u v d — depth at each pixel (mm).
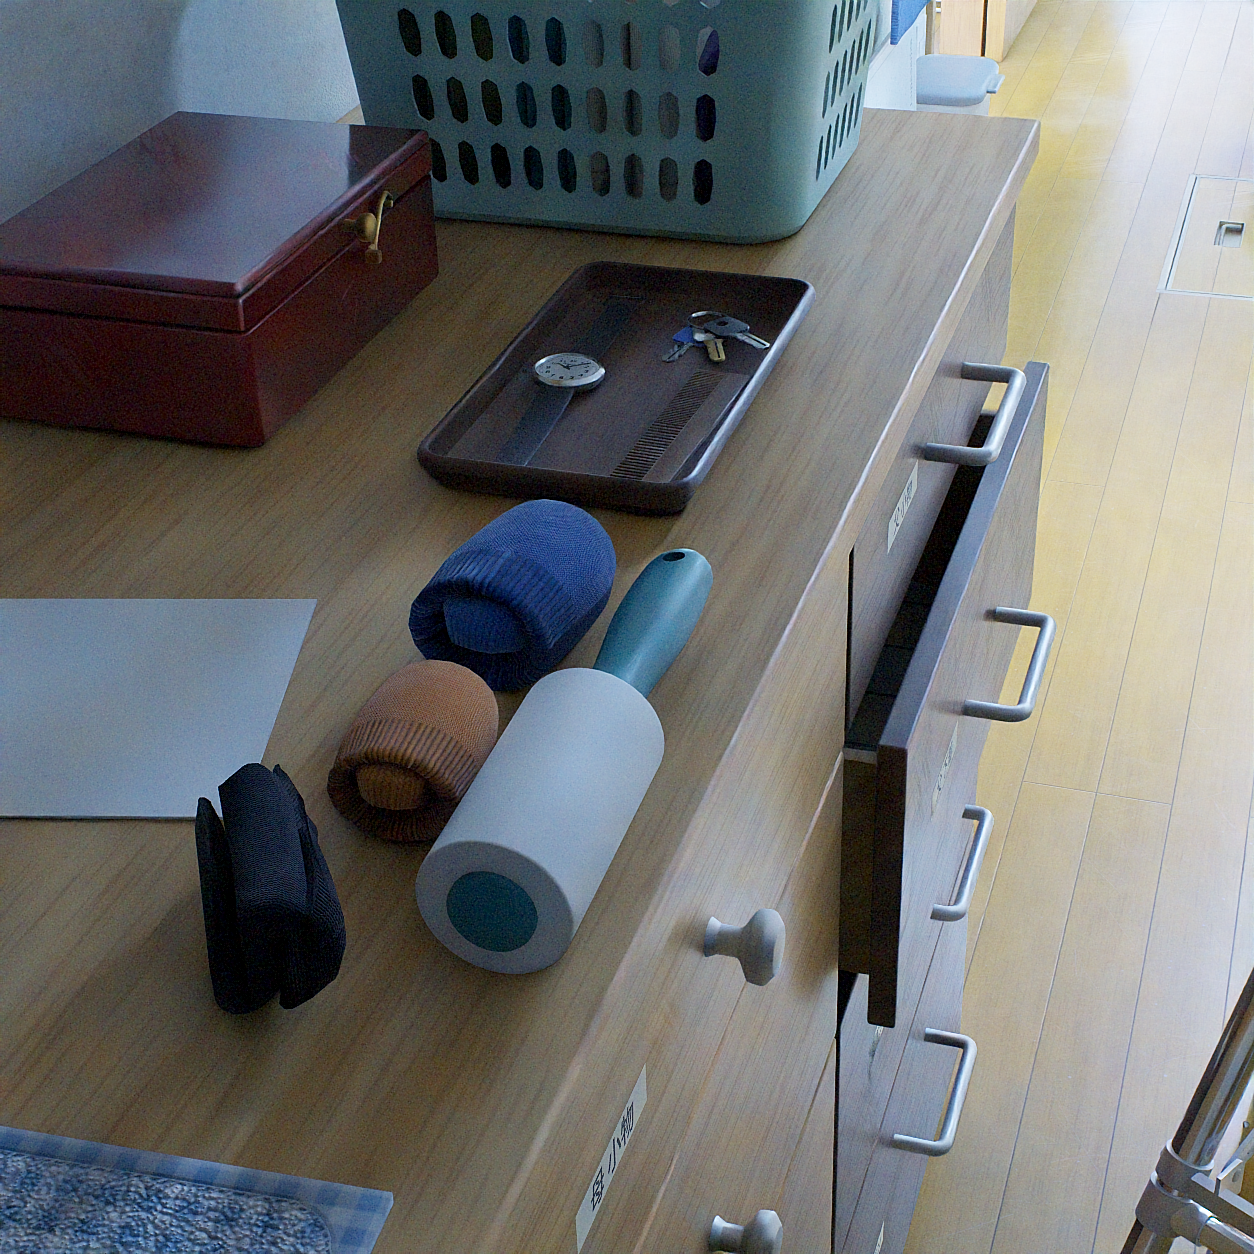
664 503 901
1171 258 3367
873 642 1085
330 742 772
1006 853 2074
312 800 742
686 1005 797
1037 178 3699
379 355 1066
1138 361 3039
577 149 1167
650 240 1189
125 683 807
